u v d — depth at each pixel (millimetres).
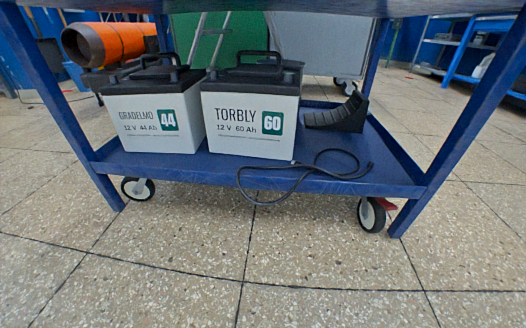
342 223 510
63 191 577
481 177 670
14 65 1360
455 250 429
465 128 267
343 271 403
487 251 421
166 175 393
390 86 1861
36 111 1222
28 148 798
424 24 2923
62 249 415
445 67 2517
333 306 345
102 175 435
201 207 551
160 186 615
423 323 311
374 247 448
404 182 401
